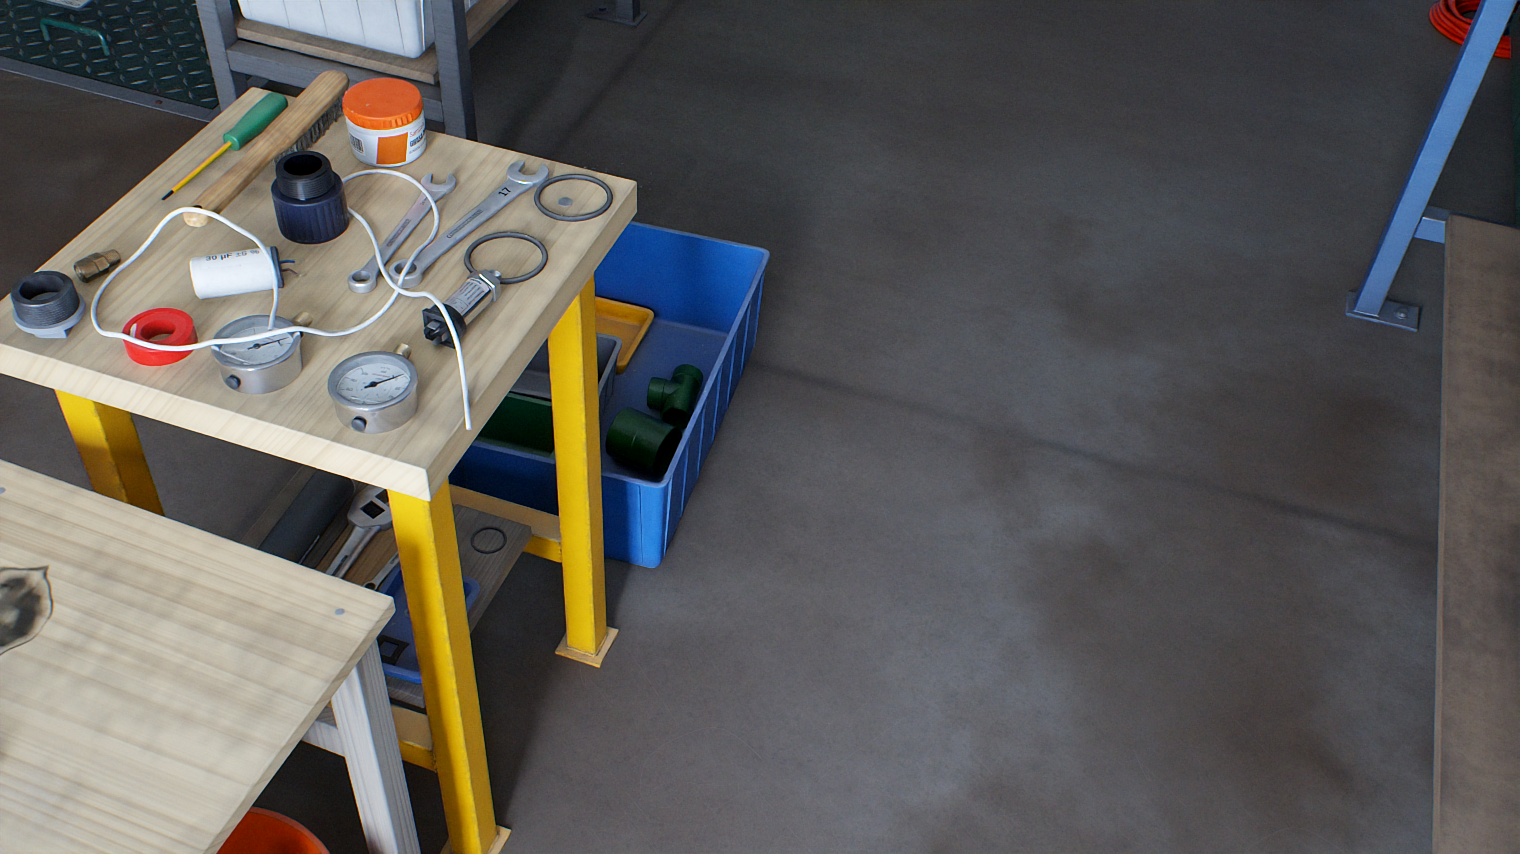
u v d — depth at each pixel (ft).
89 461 4.417
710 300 7.344
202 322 4.050
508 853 5.347
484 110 8.848
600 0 9.875
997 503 6.722
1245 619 6.303
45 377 3.978
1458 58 6.882
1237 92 9.421
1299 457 7.037
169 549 3.895
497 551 5.431
